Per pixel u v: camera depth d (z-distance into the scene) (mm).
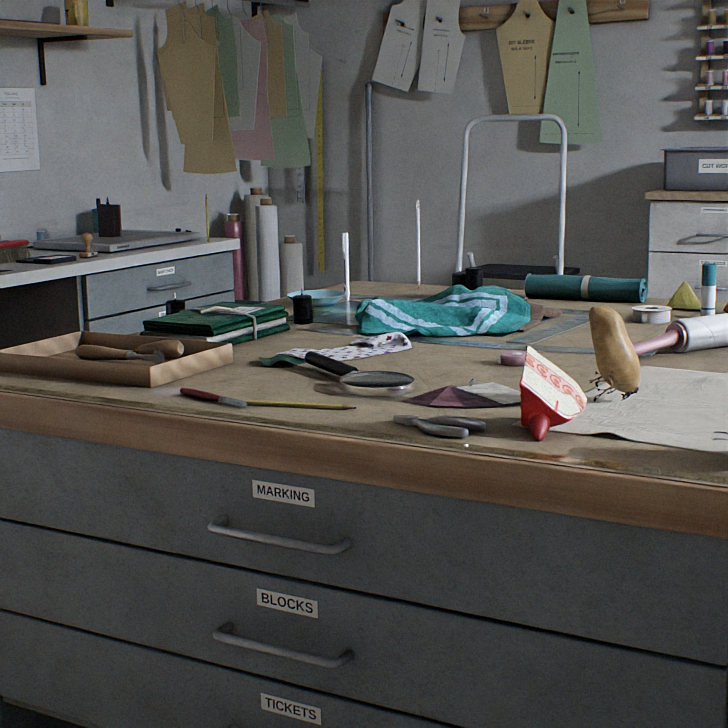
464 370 1786
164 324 2034
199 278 4143
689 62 4485
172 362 1747
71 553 1686
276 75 4977
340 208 5358
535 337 2028
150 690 1655
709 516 1206
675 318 2199
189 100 4577
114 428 1595
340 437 1425
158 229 4909
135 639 1652
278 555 1500
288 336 2097
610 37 4617
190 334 1988
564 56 4665
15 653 1783
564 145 4300
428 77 4970
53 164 4390
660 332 2062
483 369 1790
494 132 4925
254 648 1495
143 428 1569
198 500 1551
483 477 1328
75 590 1695
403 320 2108
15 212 4254
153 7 4775
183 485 1559
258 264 5041
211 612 1573
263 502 1497
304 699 1520
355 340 2026
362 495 1421
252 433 1479
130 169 4739
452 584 1379
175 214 4992
